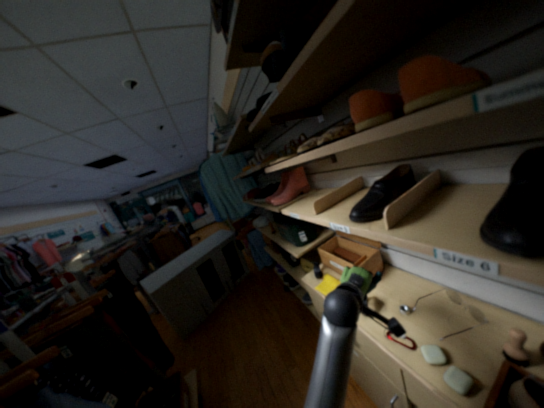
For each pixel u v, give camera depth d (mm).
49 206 3637
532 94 122
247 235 1869
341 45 309
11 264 2047
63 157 2141
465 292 496
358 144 299
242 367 1242
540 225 173
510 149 307
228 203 1750
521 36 243
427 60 189
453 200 351
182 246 2574
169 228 2721
